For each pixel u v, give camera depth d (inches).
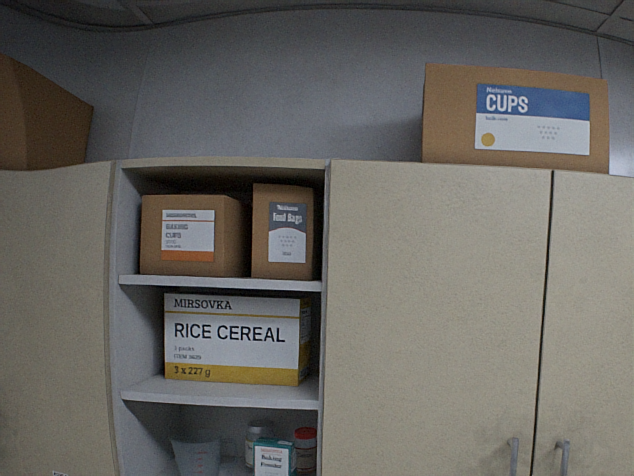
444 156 34.99
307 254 37.44
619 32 43.09
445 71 34.39
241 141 45.74
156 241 36.00
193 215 35.62
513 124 34.49
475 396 34.73
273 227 36.99
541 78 34.16
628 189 33.50
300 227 37.13
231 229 36.93
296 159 33.72
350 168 33.09
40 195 32.73
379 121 45.78
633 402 34.96
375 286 33.87
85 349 33.96
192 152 45.75
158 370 42.38
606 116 34.17
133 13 41.11
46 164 36.89
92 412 34.42
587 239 33.79
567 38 45.17
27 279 33.34
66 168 32.60
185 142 45.64
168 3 39.37
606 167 34.53
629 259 33.97
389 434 34.89
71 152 41.20
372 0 43.13
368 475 35.15
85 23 43.18
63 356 33.98
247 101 45.38
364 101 45.58
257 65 45.04
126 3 39.27
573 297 34.16
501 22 44.96
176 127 45.47
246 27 44.58
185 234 35.78
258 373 40.01
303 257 37.36
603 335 34.45
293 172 35.34
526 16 44.02
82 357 34.01
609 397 34.89
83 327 33.80
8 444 34.61
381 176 33.17
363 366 34.39
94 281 33.50
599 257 33.93
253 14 44.44
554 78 34.12
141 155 45.65
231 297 39.53
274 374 39.98
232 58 44.90
